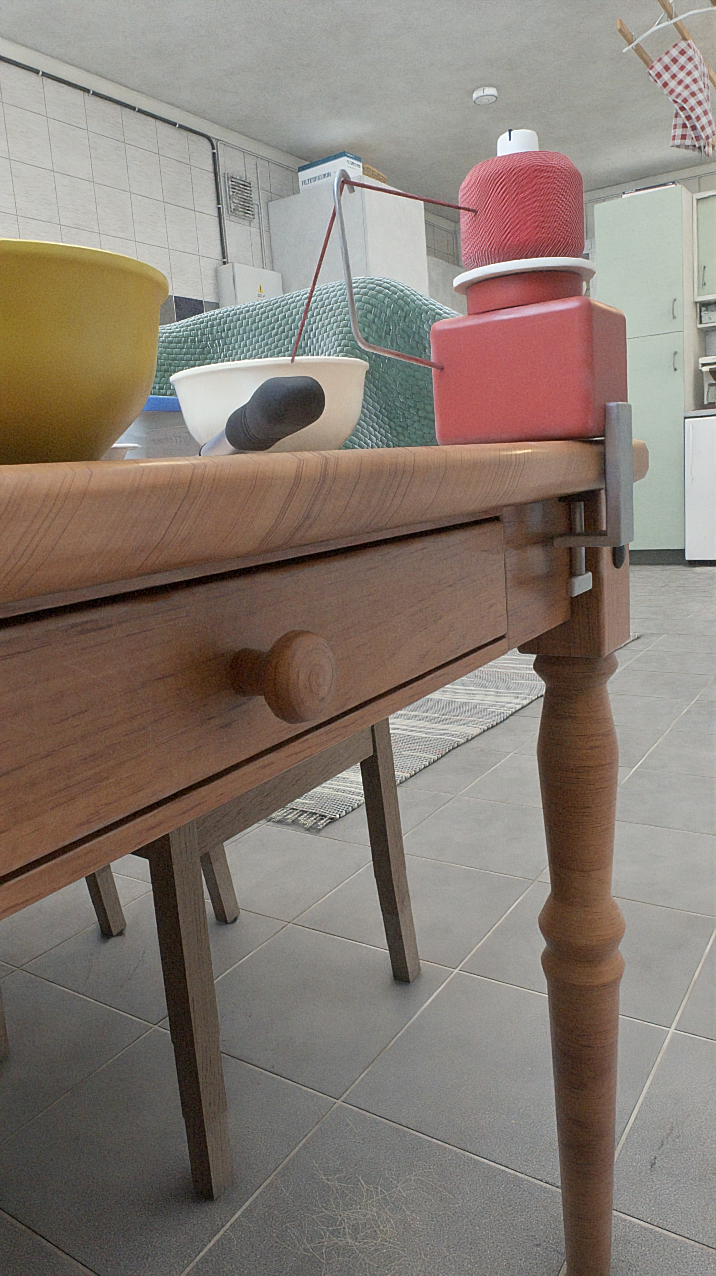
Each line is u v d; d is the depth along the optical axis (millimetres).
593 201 5596
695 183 5250
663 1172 860
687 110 2871
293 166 4602
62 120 3399
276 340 1136
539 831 1678
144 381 267
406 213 4473
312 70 3595
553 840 662
